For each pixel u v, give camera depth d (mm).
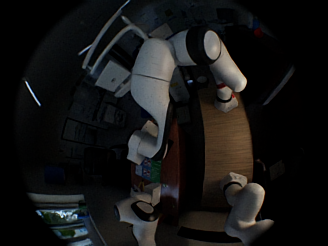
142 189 610
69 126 3538
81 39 815
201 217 380
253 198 81
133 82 163
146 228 126
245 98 704
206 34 71
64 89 1562
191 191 847
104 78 577
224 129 491
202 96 663
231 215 110
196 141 1145
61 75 1087
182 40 107
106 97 2959
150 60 126
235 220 80
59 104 1442
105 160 1057
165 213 418
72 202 351
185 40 102
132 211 169
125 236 203
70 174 866
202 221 328
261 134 552
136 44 2917
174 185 475
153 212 173
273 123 415
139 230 122
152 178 588
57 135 1347
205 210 460
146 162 671
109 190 873
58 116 1423
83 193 548
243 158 348
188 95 1028
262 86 345
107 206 501
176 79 774
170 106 199
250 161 306
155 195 330
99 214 342
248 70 426
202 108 639
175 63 169
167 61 134
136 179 683
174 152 555
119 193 858
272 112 400
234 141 423
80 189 597
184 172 664
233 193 189
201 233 203
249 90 559
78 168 1052
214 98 589
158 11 926
